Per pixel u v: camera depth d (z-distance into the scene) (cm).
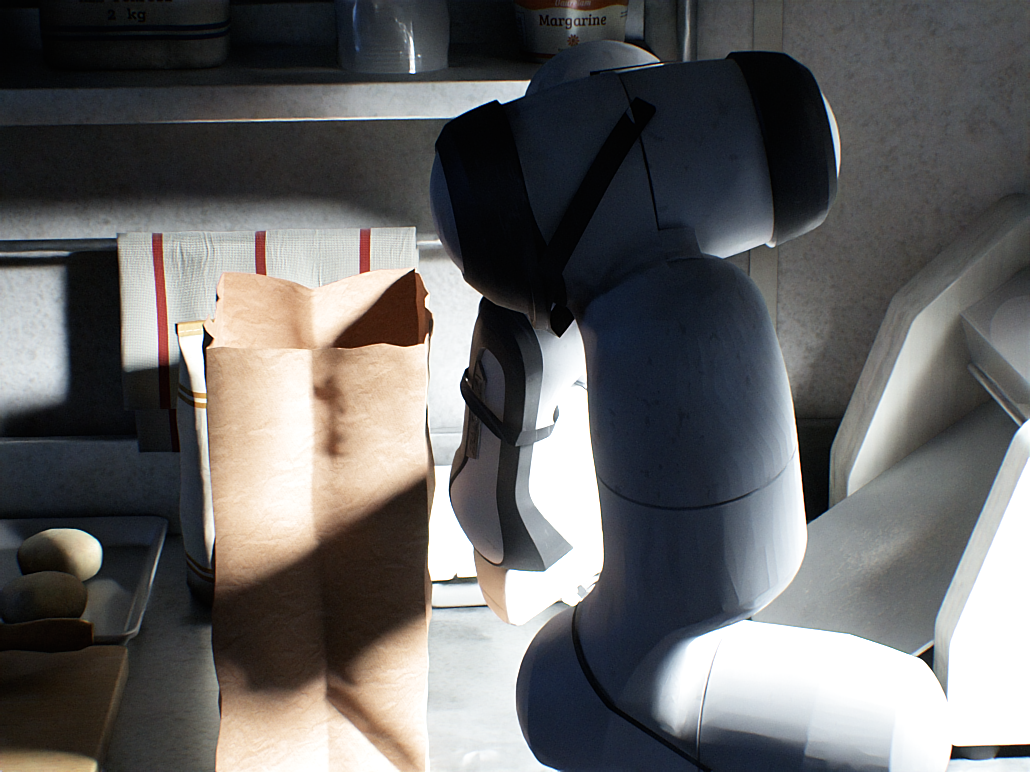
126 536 237.9
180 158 233.6
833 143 126.6
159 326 231.3
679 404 122.2
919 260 239.9
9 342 237.6
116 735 192.9
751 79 125.8
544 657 140.2
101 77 209.5
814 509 243.4
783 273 239.6
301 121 233.2
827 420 242.2
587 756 139.2
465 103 206.1
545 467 159.6
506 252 124.6
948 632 184.0
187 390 216.6
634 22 230.7
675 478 124.4
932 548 202.6
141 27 212.5
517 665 206.6
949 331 220.1
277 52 224.8
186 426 217.4
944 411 222.1
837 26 233.3
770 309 240.2
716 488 124.7
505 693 200.6
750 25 232.9
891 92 235.3
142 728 194.3
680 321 121.3
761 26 232.7
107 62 212.9
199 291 230.3
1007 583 181.9
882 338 227.4
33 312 236.9
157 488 239.5
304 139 233.7
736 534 126.6
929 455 219.6
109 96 204.5
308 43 229.7
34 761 182.3
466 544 217.7
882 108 235.7
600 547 182.8
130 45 213.0
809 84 126.5
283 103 205.4
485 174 124.2
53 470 238.5
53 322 237.3
